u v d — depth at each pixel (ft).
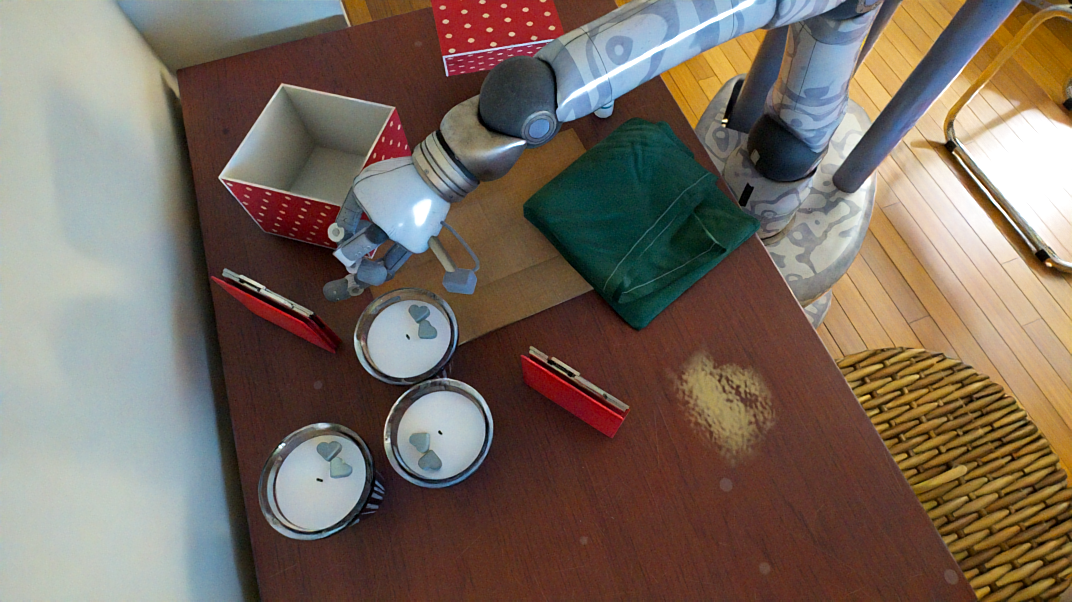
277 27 2.552
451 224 2.105
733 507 1.734
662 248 2.048
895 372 3.018
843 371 3.017
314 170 2.191
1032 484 2.796
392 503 1.721
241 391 1.853
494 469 1.767
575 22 2.564
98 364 1.383
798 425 1.839
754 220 2.101
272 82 2.389
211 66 2.420
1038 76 5.690
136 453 1.409
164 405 1.600
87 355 1.355
